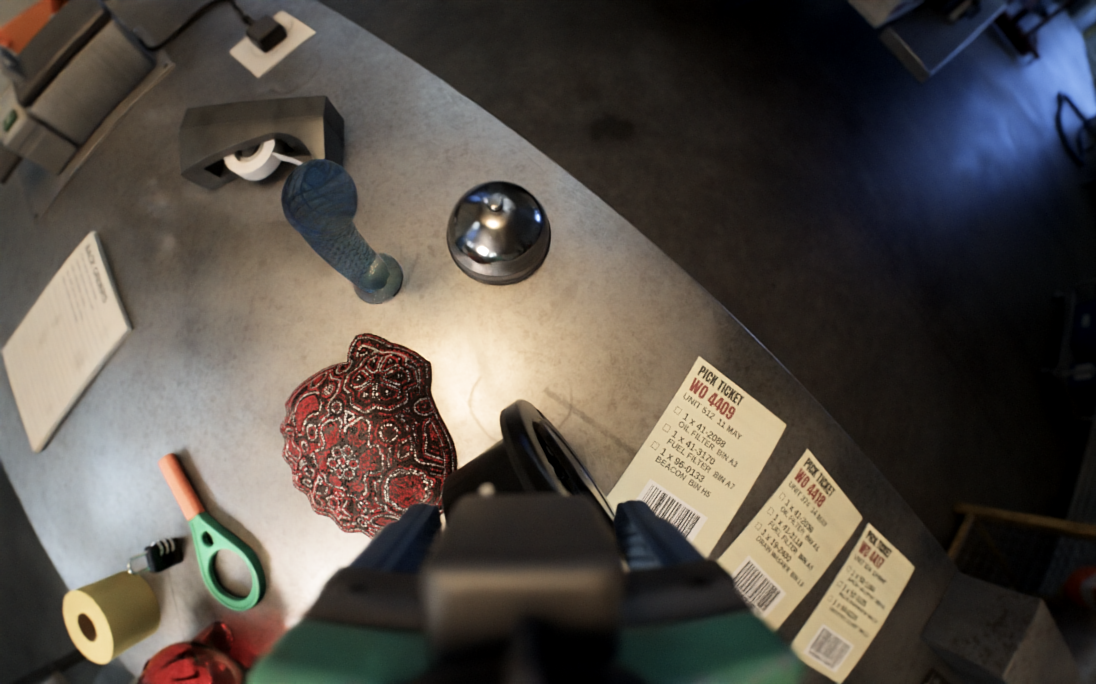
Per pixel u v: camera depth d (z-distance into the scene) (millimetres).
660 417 310
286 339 298
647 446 305
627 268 326
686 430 309
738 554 296
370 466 255
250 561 258
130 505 262
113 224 299
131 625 213
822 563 299
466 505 64
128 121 317
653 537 105
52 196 293
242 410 287
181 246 302
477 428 300
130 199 304
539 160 336
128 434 272
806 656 285
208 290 298
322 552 275
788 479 309
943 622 279
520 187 290
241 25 345
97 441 267
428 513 126
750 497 305
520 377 307
